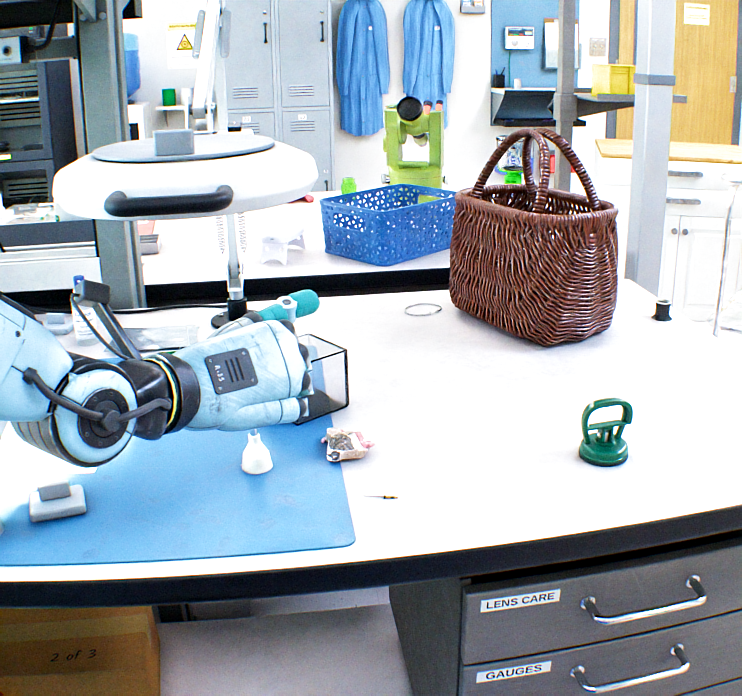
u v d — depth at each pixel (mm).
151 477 786
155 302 1529
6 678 1053
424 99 4652
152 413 566
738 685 886
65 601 621
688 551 799
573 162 1138
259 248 1707
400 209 1545
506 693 804
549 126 4667
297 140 4194
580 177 1142
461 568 680
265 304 1337
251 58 4018
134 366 587
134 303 1330
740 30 4919
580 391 991
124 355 603
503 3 4603
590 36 4770
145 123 4173
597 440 827
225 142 587
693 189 3420
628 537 706
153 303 1529
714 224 3446
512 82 4762
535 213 1082
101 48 1183
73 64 4270
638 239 1502
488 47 4682
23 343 472
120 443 535
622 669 827
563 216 1071
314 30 4032
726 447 836
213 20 900
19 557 639
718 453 824
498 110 4801
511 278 1125
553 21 4683
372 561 662
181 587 636
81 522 700
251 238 1797
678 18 4820
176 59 4374
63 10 1527
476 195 1223
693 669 854
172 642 1350
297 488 772
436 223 1641
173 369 593
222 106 1078
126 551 661
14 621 1180
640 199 1480
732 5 4856
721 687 879
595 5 4715
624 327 1215
